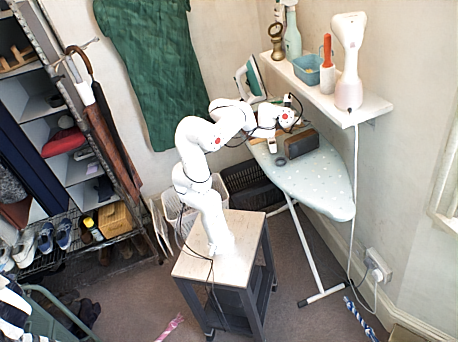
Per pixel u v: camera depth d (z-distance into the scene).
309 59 1.318
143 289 2.107
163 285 2.103
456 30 0.757
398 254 1.343
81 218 2.094
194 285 2.063
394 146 1.123
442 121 0.886
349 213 1.196
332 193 1.283
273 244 2.189
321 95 1.174
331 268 1.982
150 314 1.968
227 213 1.569
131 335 1.891
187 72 1.908
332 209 1.223
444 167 0.931
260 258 2.126
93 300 2.113
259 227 1.470
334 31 0.980
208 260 1.386
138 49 1.755
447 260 1.162
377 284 1.632
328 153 1.466
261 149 1.576
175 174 1.211
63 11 1.616
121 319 1.977
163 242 2.223
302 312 1.814
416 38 0.873
